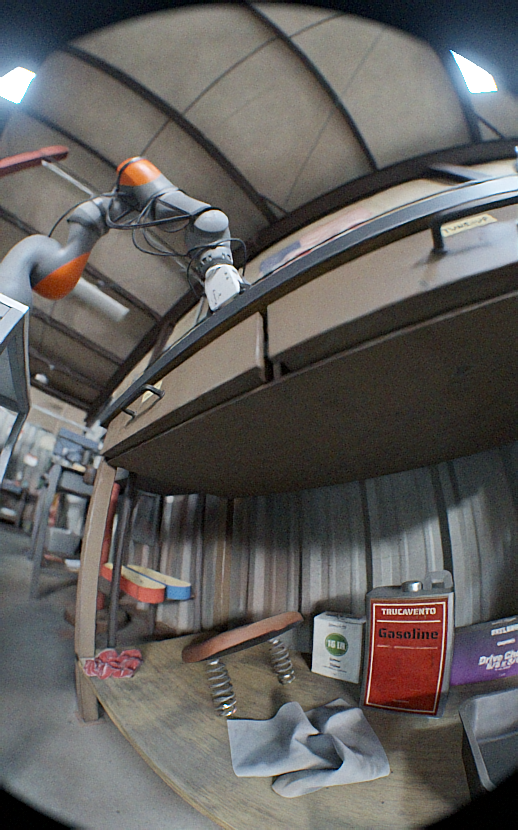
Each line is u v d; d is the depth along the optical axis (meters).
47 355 3.898
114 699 0.215
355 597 0.544
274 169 1.626
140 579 0.788
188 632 0.852
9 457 0.442
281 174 1.675
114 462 0.535
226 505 0.870
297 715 0.203
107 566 0.882
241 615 0.744
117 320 2.941
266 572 0.766
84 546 0.446
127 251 2.481
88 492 1.359
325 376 0.227
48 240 0.384
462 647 0.219
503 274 0.092
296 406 0.280
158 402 0.368
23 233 1.702
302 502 0.765
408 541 0.522
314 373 0.224
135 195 0.433
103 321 3.462
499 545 0.346
